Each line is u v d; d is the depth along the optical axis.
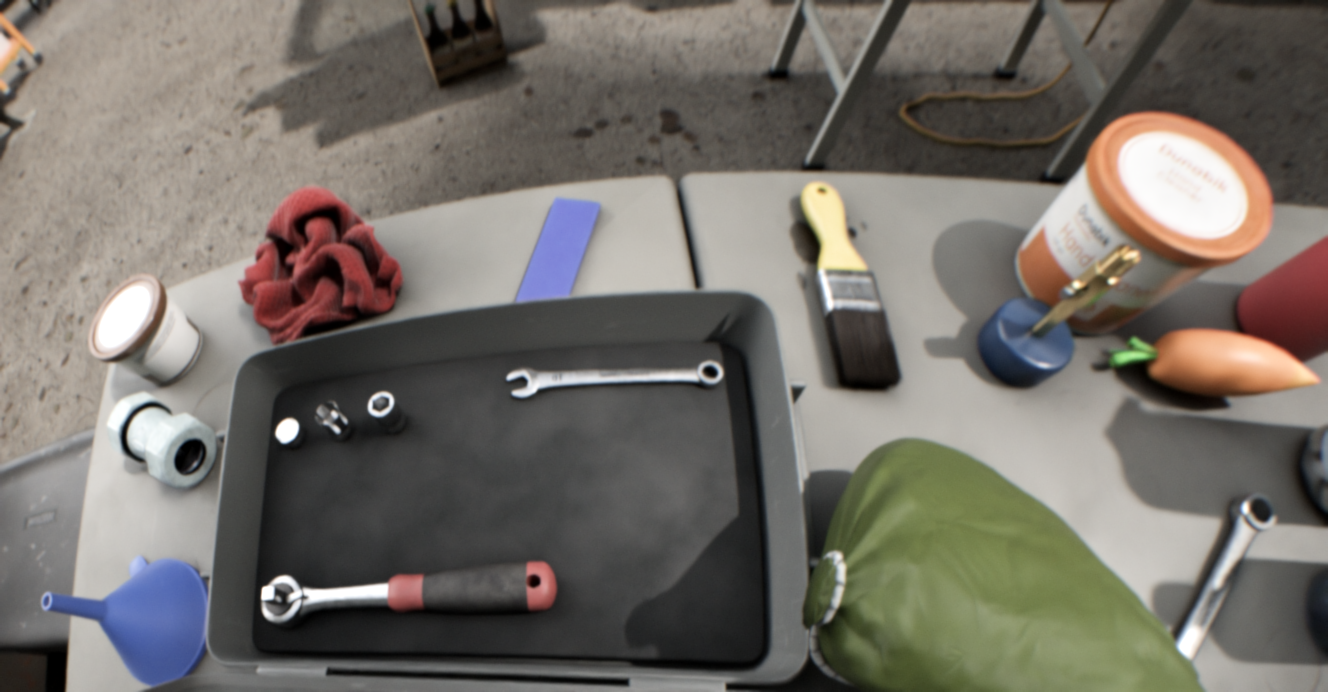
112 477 0.490
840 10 0.753
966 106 0.671
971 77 0.654
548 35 1.051
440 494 0.342
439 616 0.340
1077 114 0.566
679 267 0.312
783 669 0.249
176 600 0.415
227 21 1.539
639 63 0.964
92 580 0.493
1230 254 0.112
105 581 0.486
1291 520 0.149
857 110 0.775
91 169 1.752
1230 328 0.158
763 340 0.252
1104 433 0.204
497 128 1.109
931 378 0.252
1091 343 0.203
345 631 0.362
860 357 0.259
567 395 0.314
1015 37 0.538
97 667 0.486
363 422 0.362
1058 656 0.124
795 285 0.283
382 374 0.358
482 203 0.364
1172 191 0.121
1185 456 0.181
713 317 0.267
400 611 0.337
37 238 1.847
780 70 0.814
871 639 0.170
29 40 2.366
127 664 0.437
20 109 2.183
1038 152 0.619
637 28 0.958
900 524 0.169
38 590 0.751
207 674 0.345
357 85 1.272
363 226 0.353
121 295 0.403
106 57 1.872
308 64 1.351
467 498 0.335
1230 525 0.169
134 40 1.793
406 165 1.201
